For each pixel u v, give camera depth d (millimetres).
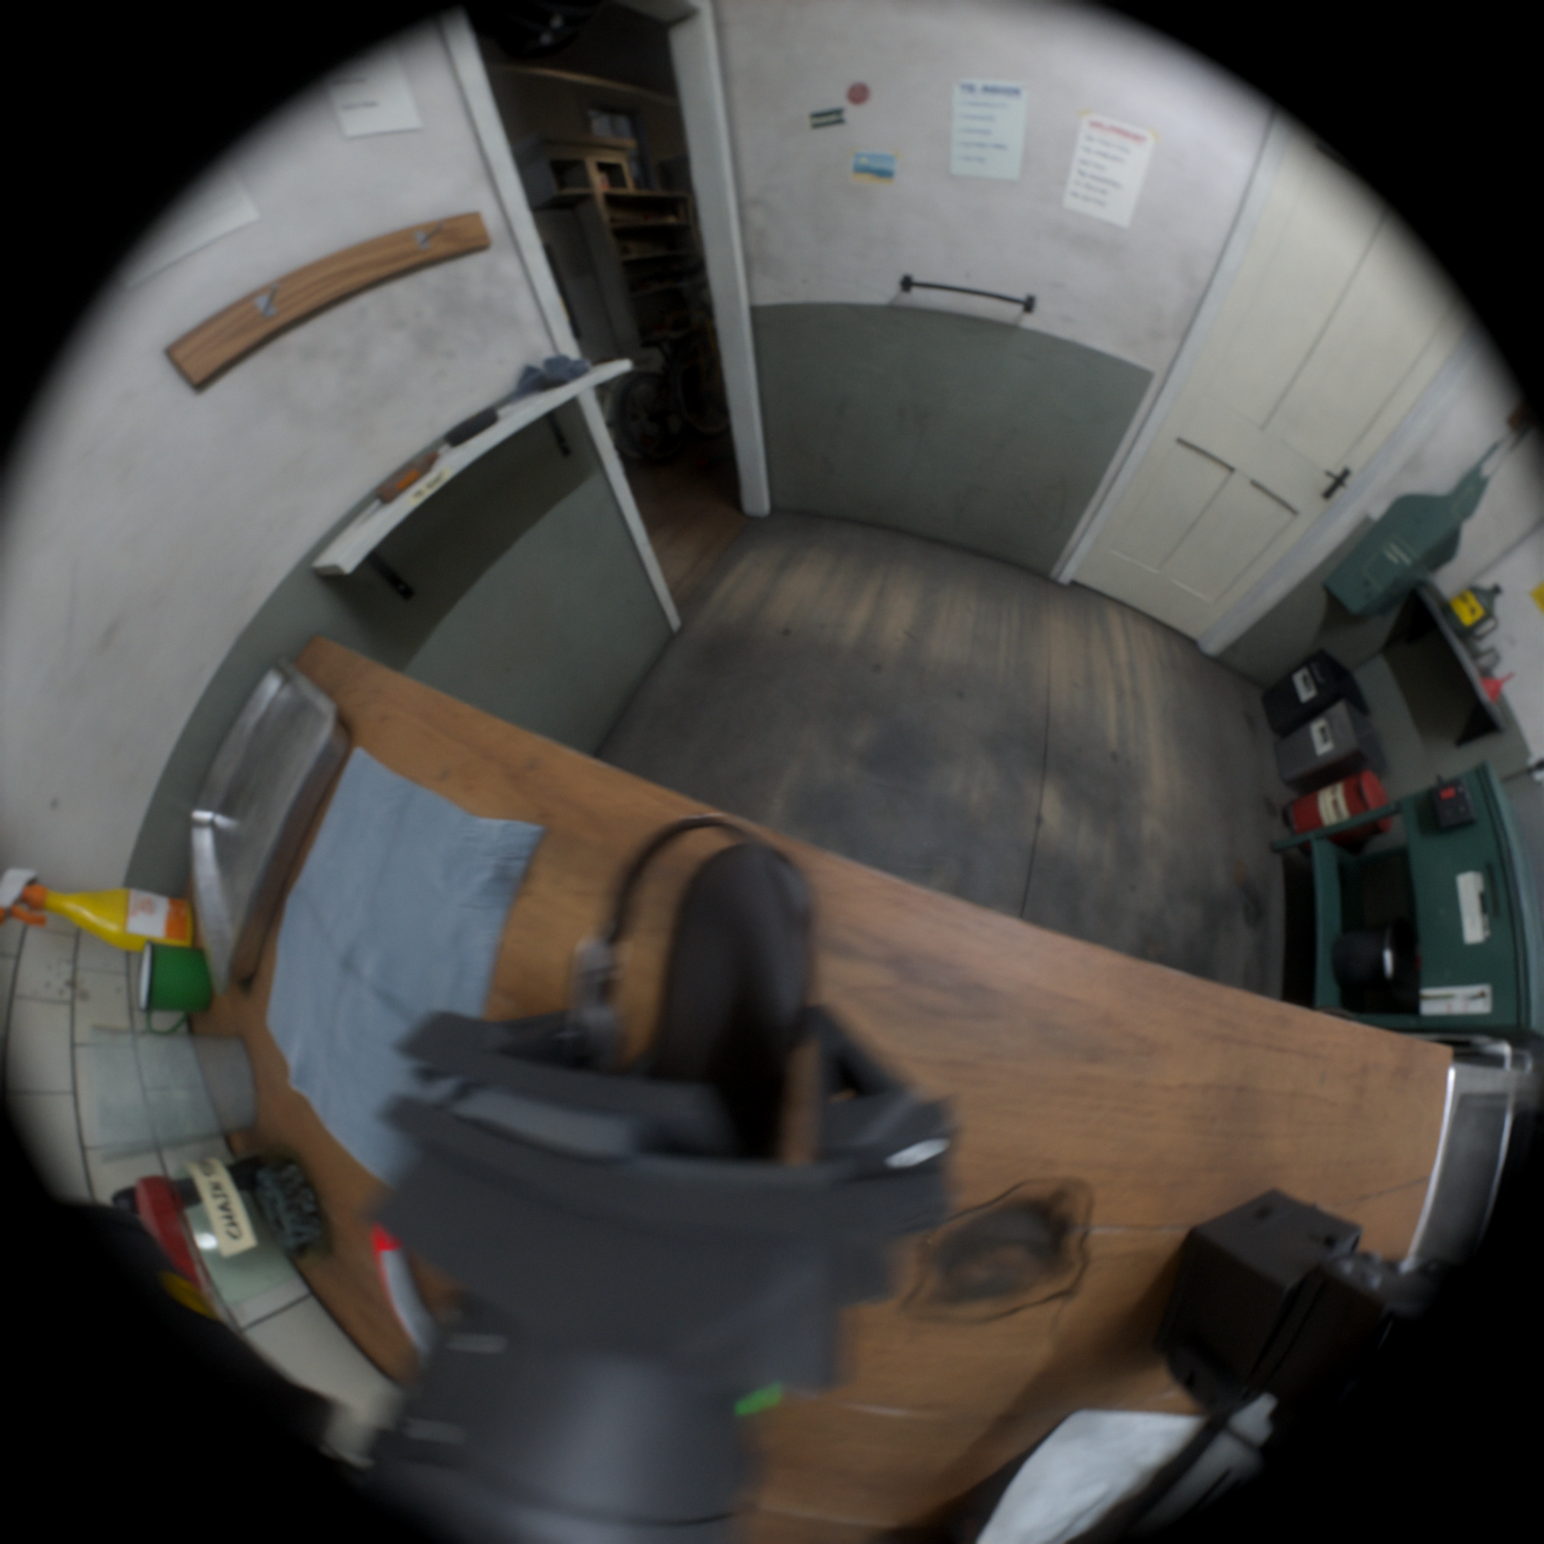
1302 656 894
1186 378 512
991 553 1518
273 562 260
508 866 186
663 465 2190
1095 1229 89
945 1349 71
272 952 169
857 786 1144
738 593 1517
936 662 1303
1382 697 562
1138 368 567
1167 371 518
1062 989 142
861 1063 78
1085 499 1070
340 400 228
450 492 488
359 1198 98
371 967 162
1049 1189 104
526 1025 87
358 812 212
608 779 203
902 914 165
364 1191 102
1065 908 942
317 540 311
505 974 164
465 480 502
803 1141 129
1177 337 413
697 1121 51
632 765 1233
